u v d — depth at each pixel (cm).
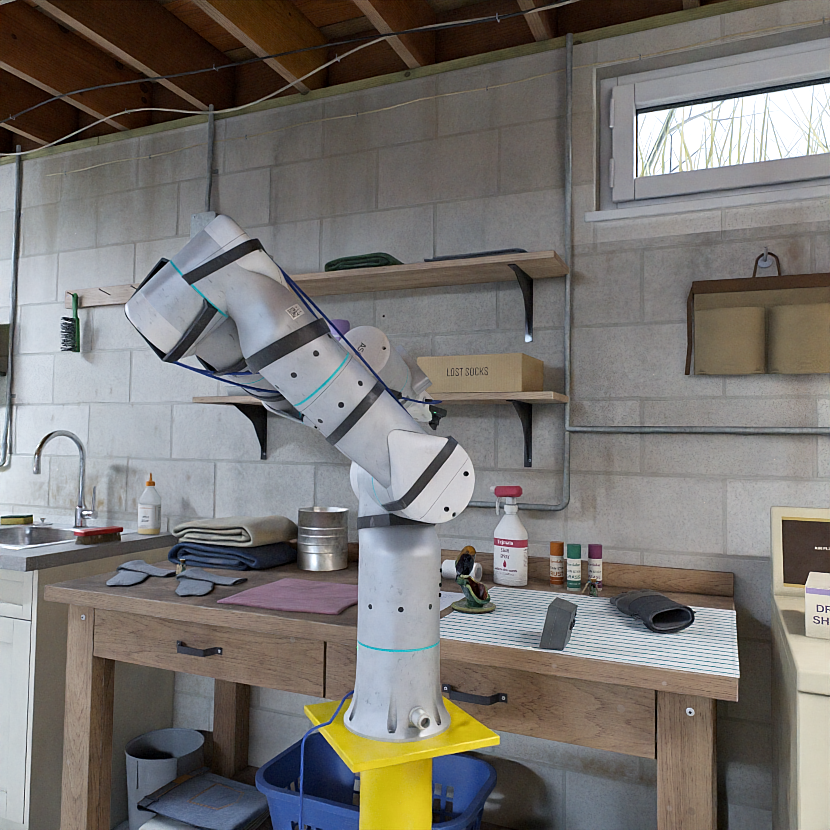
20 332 290.3
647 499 189.2
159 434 258.0
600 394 195.3
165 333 87.6
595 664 124.4
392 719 100.1
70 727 179.0
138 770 214.2
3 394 292.4
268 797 171.9
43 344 284.2
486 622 148.7
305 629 148.2
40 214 288.5
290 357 89.4
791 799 112.9
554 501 199.0
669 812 122.1
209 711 243.5
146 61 226.1
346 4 230.9
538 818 196.7
